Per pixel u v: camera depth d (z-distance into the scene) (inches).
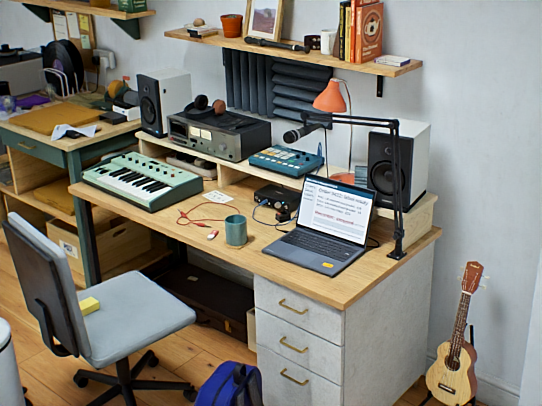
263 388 103.13
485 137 96.79
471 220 102.47
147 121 126.40
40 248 89.86
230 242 99.20
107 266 140.51
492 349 107.29
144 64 140.47
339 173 107.42
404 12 98.83
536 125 91.50
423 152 96.99
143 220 108.57
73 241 138.16
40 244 89.75
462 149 99.72
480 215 101.22
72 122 129.82
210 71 128.58
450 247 106.38
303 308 91.78
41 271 90.01
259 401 96.52
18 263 97.37
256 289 96.88
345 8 96.85
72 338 91.39
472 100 96.30
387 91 104.87
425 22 97.20
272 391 101.93
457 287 107.88
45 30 159.95
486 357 108.50
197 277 139.19
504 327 104.61
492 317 105.44
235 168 113.78
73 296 88.96
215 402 89.61
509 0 88.62
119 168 122.12
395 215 94.32
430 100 100.58
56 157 125.17
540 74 89.03
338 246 97.95
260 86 119.75
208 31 116.59
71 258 140.88
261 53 108.27
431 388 104.27
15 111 139.34
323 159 111.30
